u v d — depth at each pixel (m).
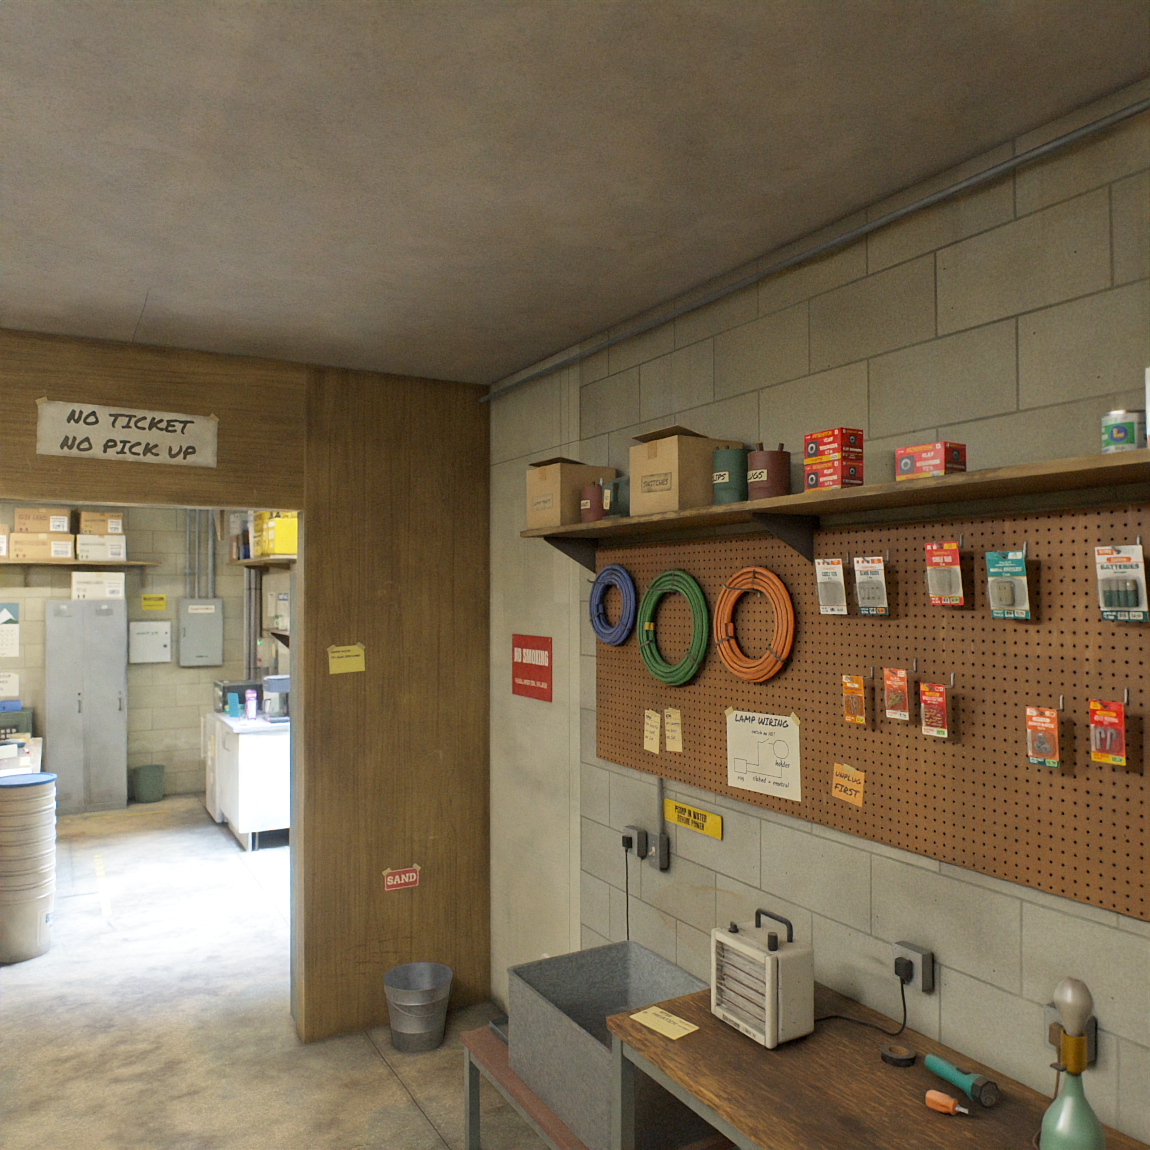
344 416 3.873
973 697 1.967
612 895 3.271
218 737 7.267
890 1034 2.086
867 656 2.225
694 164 2.032
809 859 2.423
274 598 8.252
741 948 2.087
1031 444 1.878
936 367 2.083
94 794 7.740
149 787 8.076
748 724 2.602
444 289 2.873
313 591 3.798
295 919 3.932
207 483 3.596
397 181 2.113
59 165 2.015
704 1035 2.096
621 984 3.016
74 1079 3.458
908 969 2.063
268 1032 3.851
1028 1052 1.870
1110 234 1.735
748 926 2.198
